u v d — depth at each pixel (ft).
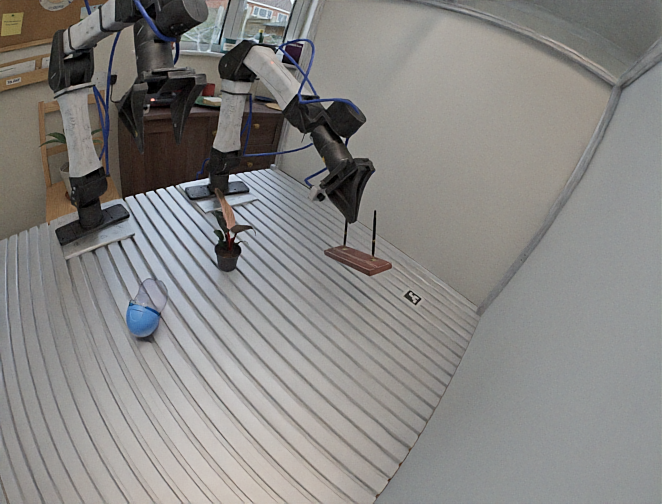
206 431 1.089
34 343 0.968
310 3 5.102
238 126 2.231
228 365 1.398
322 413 1.346
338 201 1.892
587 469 0.258
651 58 0.517
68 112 1.147
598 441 0.283
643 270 0.426
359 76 2.449
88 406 0.919
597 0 2.125
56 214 2.771
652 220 0.450
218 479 0.934
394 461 1.249
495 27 1.530
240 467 1.011
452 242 2.476
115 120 3.795
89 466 0.711
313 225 2.773
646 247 0.446
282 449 1.138
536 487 0.343
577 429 0.366
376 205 2.868
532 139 1.735
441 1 1.630
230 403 1.240
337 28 2.360
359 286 2.232
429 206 2.506
